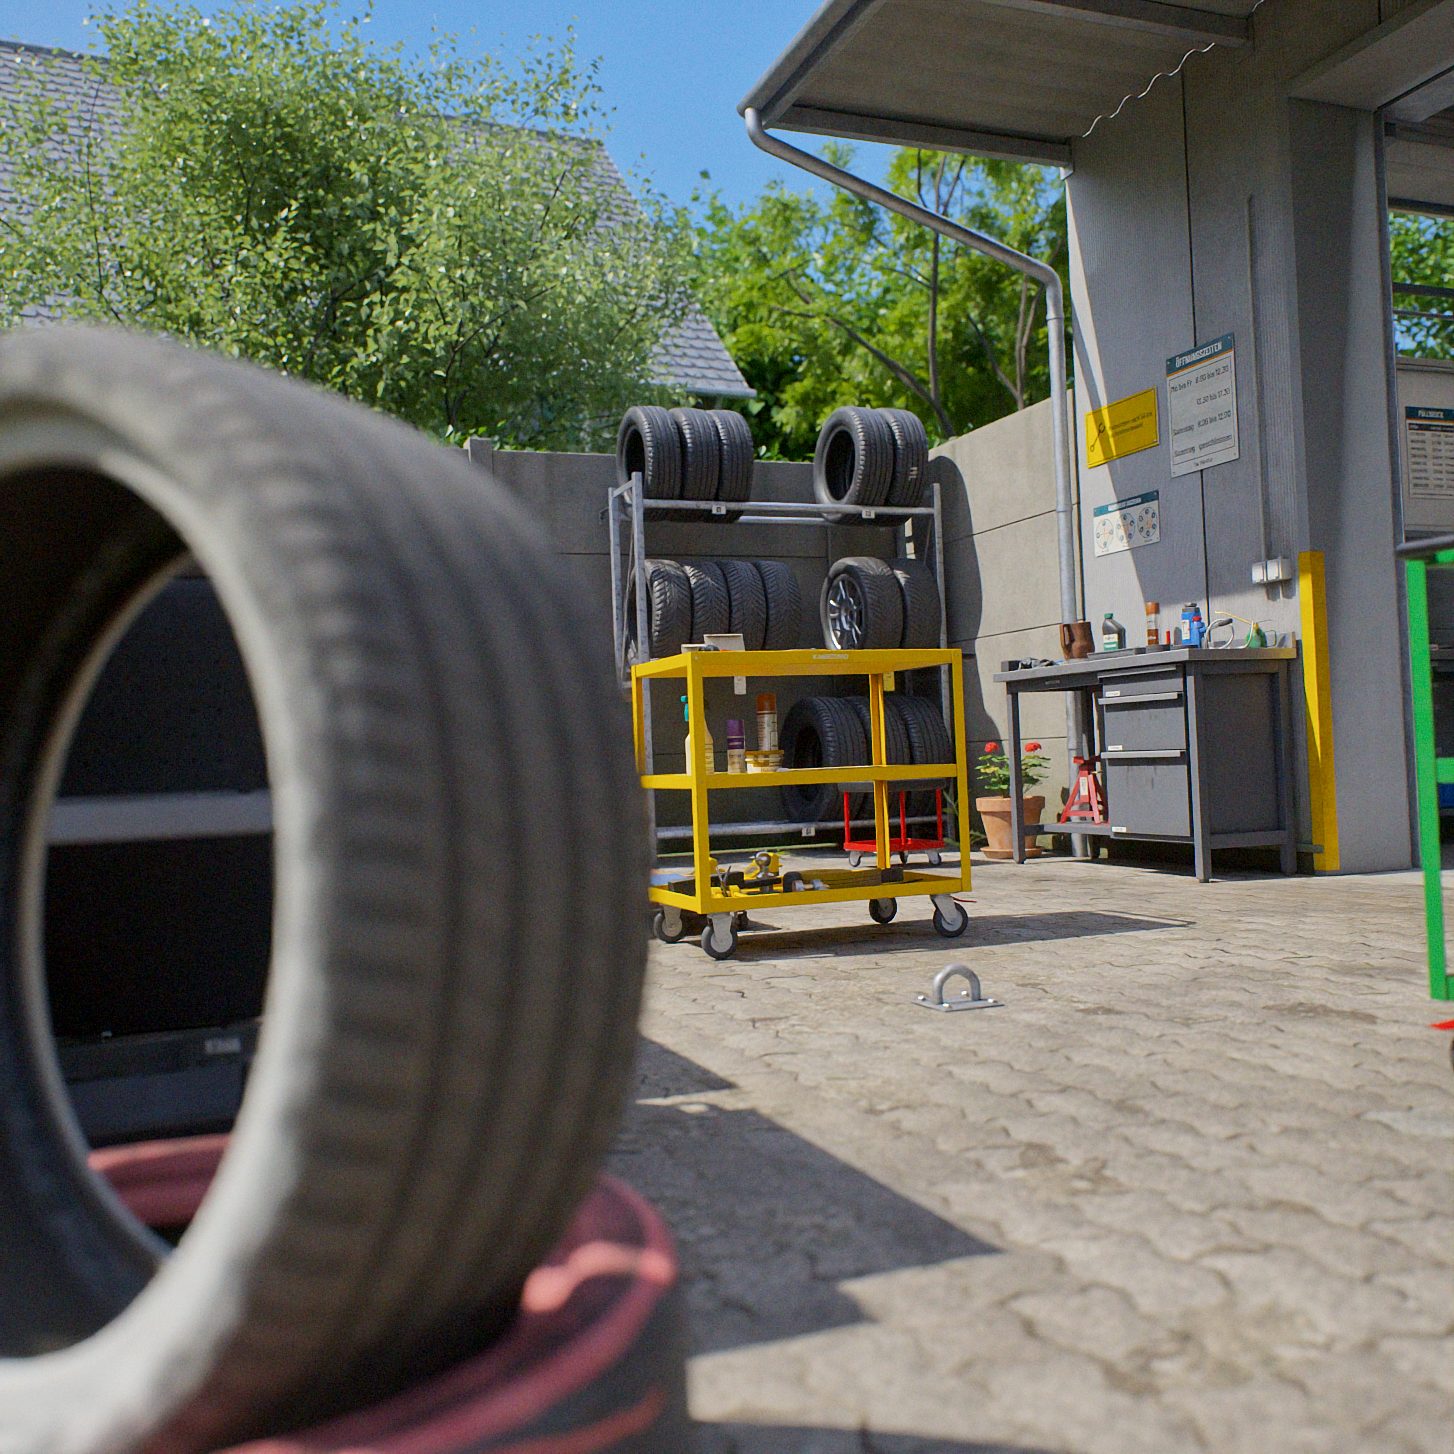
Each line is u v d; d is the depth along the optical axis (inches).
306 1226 23.25
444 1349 29.27
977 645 293.28
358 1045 23.08
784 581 284.09
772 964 140.37
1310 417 206.11
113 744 83.06
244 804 54.39
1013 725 246.30
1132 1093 83.16
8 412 30.78
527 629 28.42
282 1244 23.24
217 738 85.16
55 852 81.74
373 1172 23.70
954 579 301.08
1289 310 207.56
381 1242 24.57
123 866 83.02
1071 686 230.06
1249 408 216.47
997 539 285.09
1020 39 217.98
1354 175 210.90
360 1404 28.55
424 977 23.87
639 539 274.65
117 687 83.26
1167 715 207.84
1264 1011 106.34
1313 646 204.87
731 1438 43.03
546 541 31.94
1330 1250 56.80
